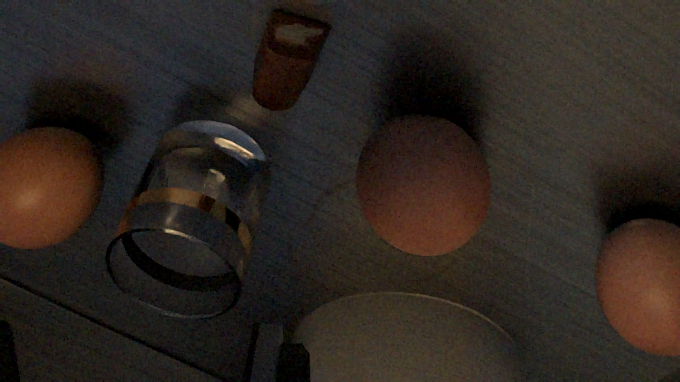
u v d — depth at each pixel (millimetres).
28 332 404
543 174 311
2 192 306
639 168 301
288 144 321
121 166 345
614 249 299
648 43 265
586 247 333
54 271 404
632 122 287
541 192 317
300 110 309
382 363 345
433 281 362
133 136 332
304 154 323
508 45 275
